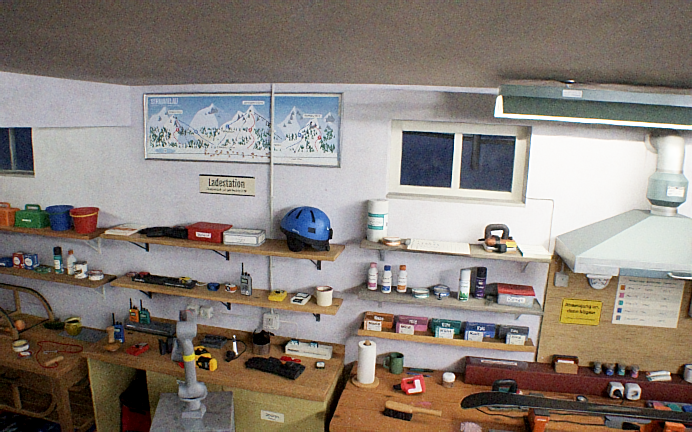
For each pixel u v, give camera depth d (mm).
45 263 3001
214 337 2668
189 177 2651
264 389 2248
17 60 1476
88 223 2673
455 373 2508
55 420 2650
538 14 789
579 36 936
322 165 2461
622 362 2308
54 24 940
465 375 2392
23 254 2896
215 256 2705
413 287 2493
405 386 2288
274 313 2681
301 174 2510
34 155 2866
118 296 2911
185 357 1856
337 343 2643
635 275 1864
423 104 2315
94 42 1172
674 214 1975
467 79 1917
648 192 2020
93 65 1653
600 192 2209
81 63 1588
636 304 2240
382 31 1028
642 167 2146
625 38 913
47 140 2823
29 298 3092
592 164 2195
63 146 2804
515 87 1727
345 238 2522
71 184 2839
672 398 2184
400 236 2459
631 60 1161
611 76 1493
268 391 2246
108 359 2430
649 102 1632
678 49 973
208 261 2721
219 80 2313
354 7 822
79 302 2993
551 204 2270
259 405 2287
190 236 2496
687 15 709
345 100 2391
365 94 2365
